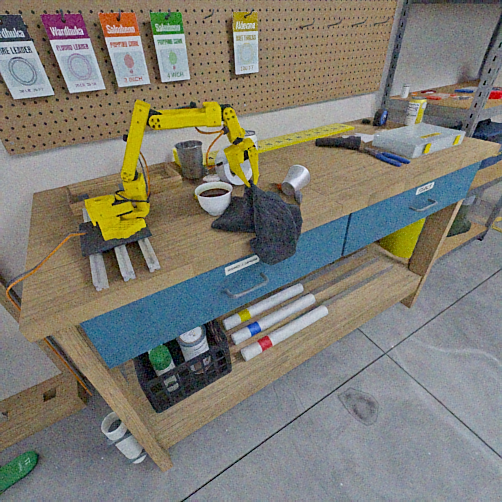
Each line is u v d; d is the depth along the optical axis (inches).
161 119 19.31
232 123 20.71
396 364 51.21
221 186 27.60
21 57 25.98
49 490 38.74
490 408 44.64
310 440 42.19
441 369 50.09
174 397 38.58
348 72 46.87
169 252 22.63
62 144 31.66
